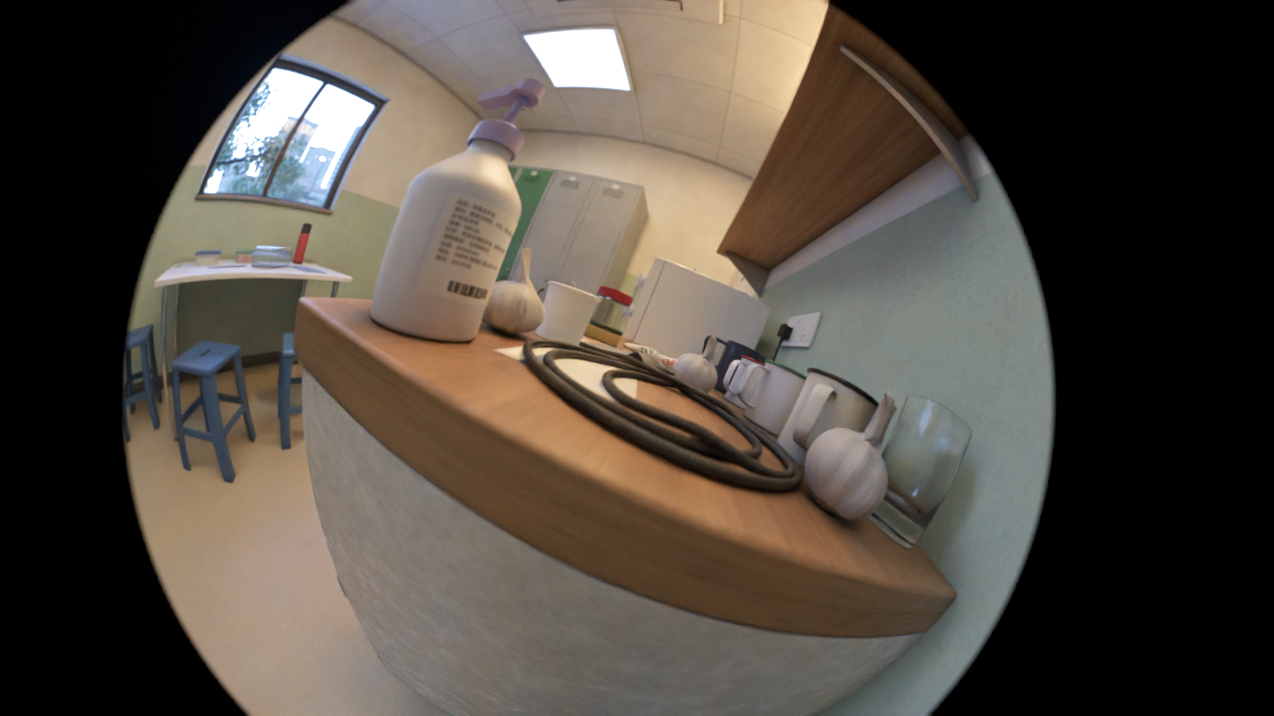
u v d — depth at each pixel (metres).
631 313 0.801
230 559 0.241
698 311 0.717
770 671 0.077
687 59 0.647
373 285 1.840
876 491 0.085
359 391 0.100
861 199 0.291
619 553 0.081
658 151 1.678
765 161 0.385
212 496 0.309
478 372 0.118
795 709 0.079
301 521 0.579
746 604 0.073
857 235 0.339
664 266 0.716
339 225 1.250
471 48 0.694
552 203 1.560
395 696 0.300
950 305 0.117
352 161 1.022
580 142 1.803
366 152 1.056
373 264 1.735
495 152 0.116
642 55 0.713
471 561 0.102
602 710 0.115
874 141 0.139
